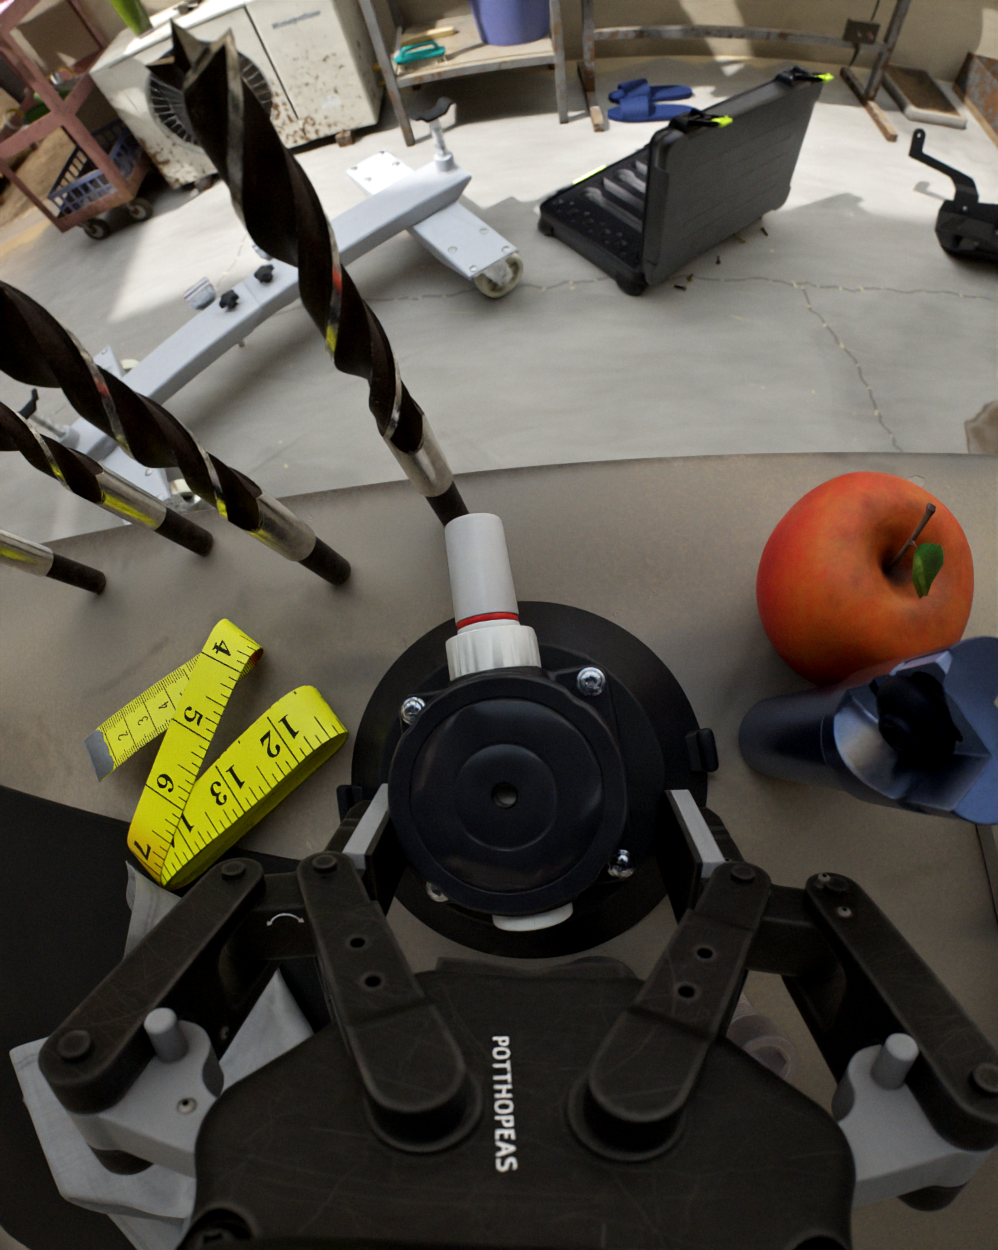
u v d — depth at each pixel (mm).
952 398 983
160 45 964
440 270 1223
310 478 1148
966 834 144
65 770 194
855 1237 117
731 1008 78
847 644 116
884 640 112
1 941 180
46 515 1269
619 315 1126
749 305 1091
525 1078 60
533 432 1094
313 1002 159
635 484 183
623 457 1057
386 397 111
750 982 147
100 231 1482
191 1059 63
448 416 1129
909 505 114
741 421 1039
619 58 1357
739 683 166
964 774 66
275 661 189
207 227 1418
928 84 1148
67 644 206
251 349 1259
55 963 174
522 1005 73
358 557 192
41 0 861
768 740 134
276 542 145
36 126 1003
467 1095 57
